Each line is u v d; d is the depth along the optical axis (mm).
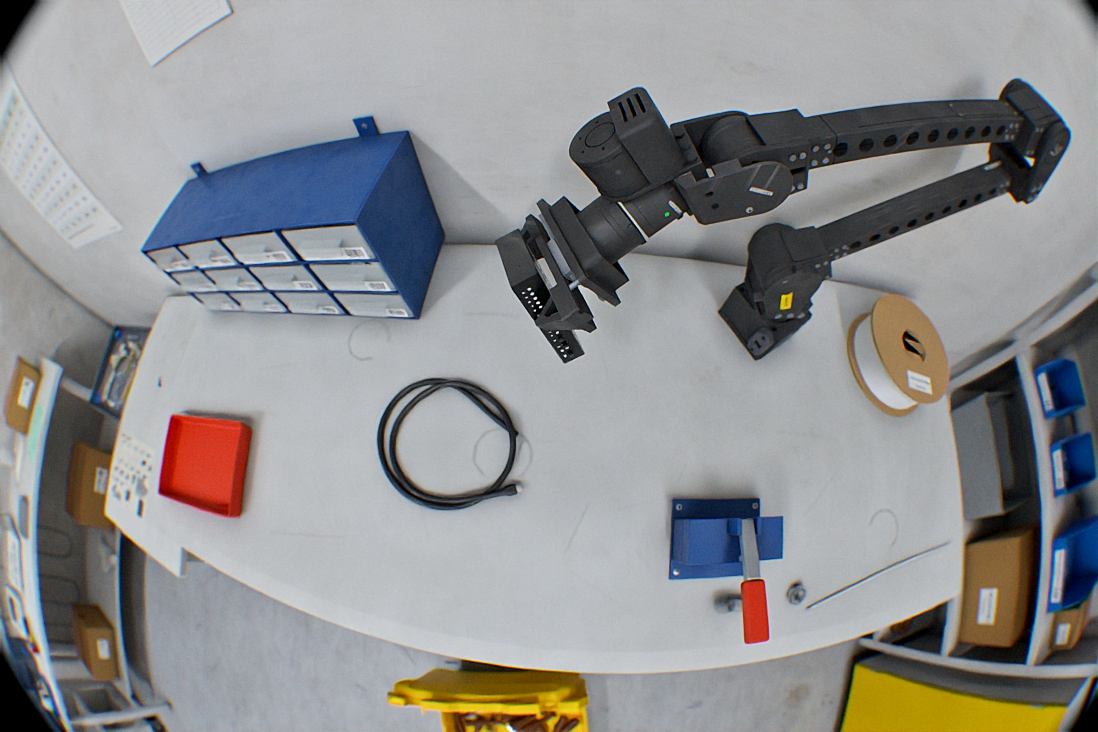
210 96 293
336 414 467
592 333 520
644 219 291
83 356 947
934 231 416
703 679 956
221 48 234
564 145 427
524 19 277
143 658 687
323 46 279
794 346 512
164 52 193
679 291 550
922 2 138
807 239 350
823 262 340
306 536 393
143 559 975
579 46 303
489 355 506
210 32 206
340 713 845
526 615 367
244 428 431
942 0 120
